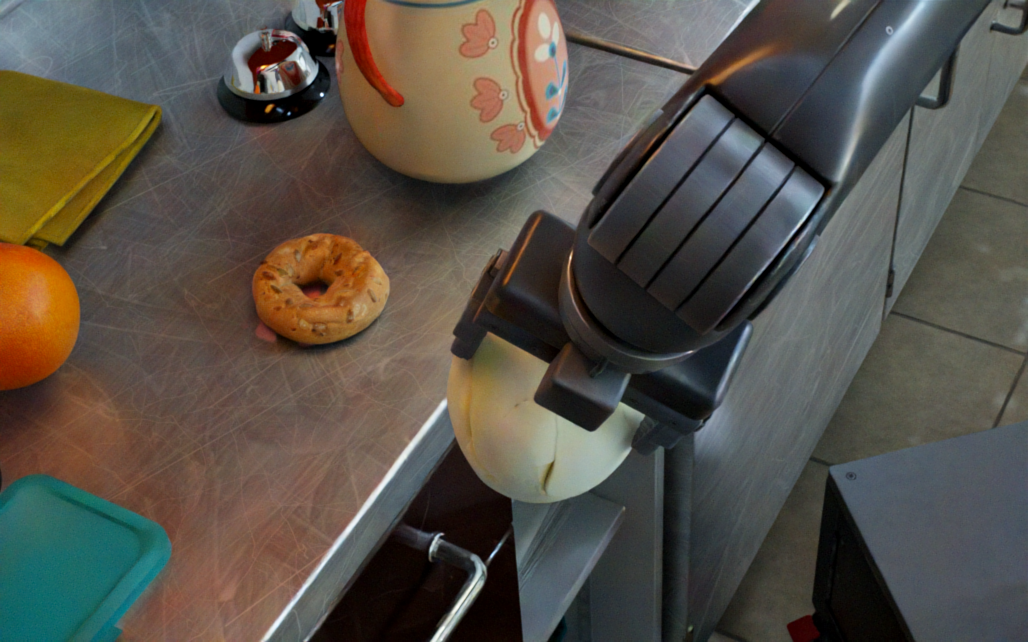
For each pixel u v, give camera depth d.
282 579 0.952
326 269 1.103
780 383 1.803
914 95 0.677
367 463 1.009
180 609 0.941
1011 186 2.581
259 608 0.939
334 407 1.042
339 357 1.072
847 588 1.856
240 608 0.939
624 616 1.760
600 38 1.299
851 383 2.313
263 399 1.050
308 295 1.113
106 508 0.983
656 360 0.704
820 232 0.648
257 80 1.235
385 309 1.101
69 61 1.315
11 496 0.993
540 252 0.741
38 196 1.183
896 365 2.333
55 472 1.017
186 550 0.970
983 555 1.731
